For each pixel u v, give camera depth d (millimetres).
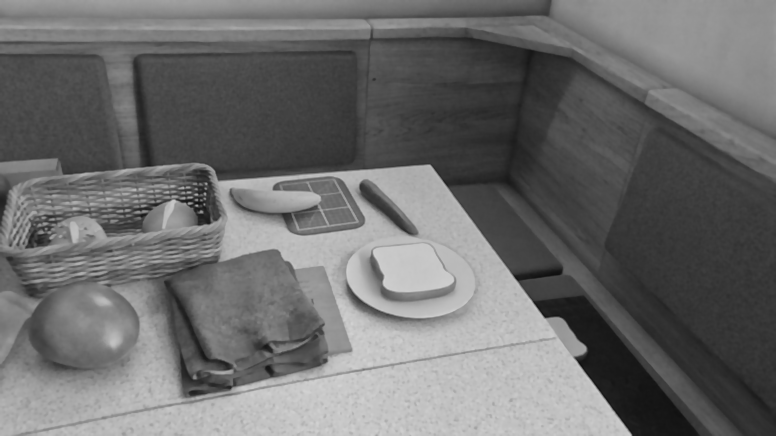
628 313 1433
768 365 1054
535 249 1548
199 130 1533
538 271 1485
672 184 1230
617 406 1140
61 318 713
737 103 1194
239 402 724
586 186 1540
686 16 1292
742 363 1099
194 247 884
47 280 839
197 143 1546
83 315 715
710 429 1174
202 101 1505
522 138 1816
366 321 852
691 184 1187
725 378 1194
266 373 758
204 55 1470
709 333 1159
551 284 1433
